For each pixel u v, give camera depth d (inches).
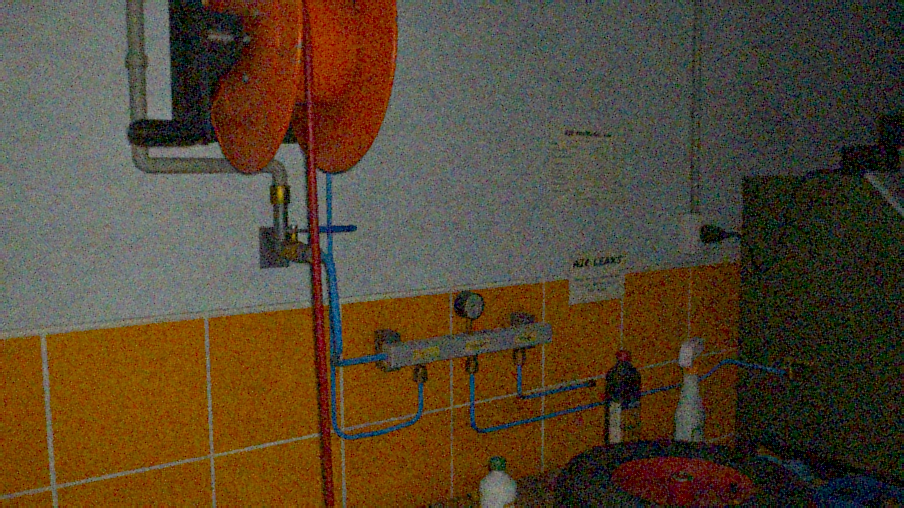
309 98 34.50
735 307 70.49
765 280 65.13
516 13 54.20
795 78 73.55
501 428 55.08
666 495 47.89
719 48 66.86
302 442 47.24
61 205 38.97
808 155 75.75
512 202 55.31
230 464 44.76
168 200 41.94
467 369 50.95
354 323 48.60
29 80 37.69
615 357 62.09
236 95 37.25
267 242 45.05
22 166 37.83
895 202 56.00
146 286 41.64
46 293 38.89
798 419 63.38
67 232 39.22
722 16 66.77
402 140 49.86
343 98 37.50
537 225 56.79
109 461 40.95
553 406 58.69
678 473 47.74
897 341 56.48
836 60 77.33
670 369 66.02
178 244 42.43
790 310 63.41
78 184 39.34
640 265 63.32
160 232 41.84
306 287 46.91
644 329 63.76
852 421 59.63
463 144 52.55
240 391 44.77
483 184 53.75
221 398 44.16
